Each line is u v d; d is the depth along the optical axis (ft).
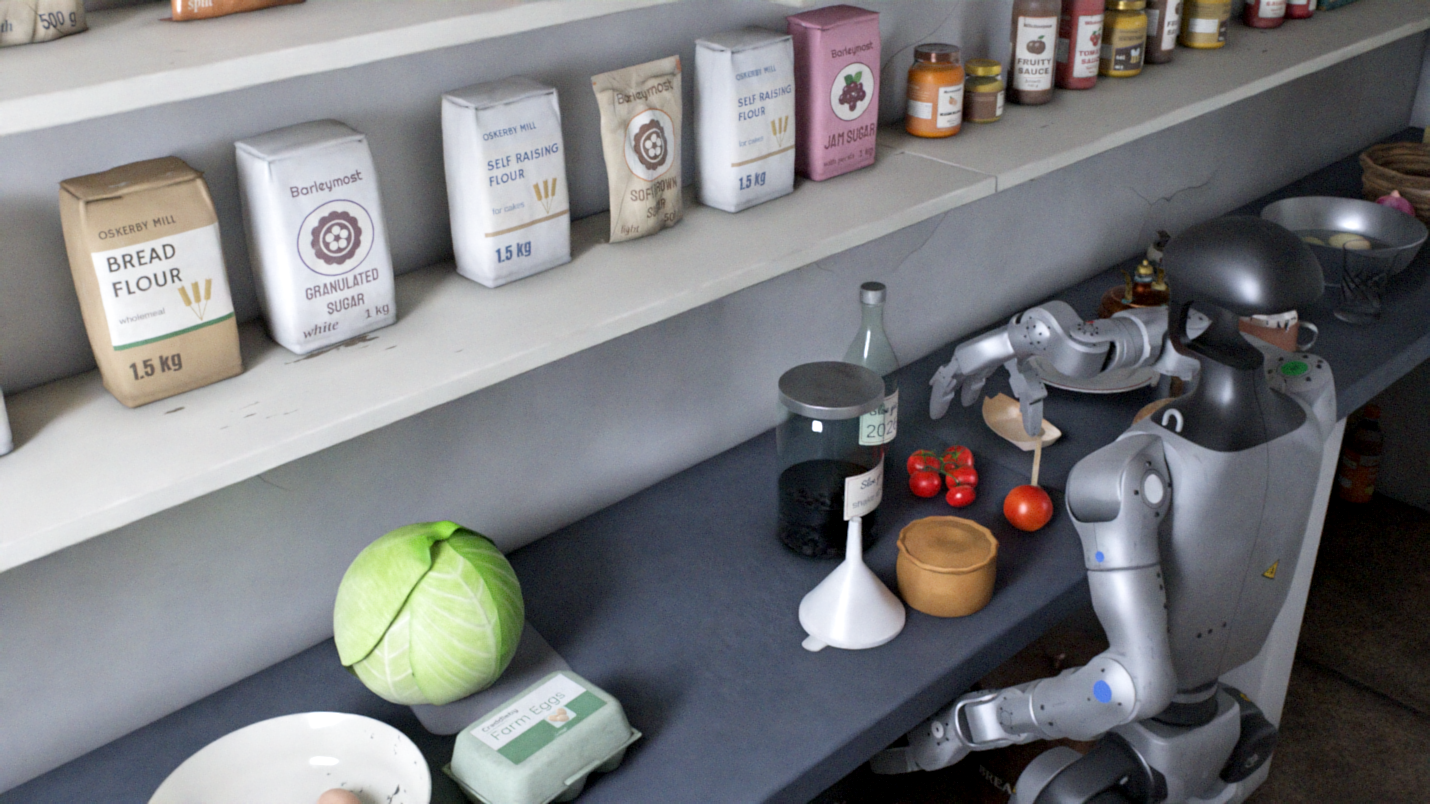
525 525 5.426
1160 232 7.766
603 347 5.402
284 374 3.958
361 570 4.322
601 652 4.812
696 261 4.685
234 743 4.117
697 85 4.985
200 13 3.550
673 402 5.774
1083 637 7.691
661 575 5.222
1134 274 7.780
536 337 4.158
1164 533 4.372
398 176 4.506
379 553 4.332
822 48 5.174
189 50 3.265
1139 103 6.337
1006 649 4.954
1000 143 5.823
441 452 5.025
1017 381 5.315
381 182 4.472
